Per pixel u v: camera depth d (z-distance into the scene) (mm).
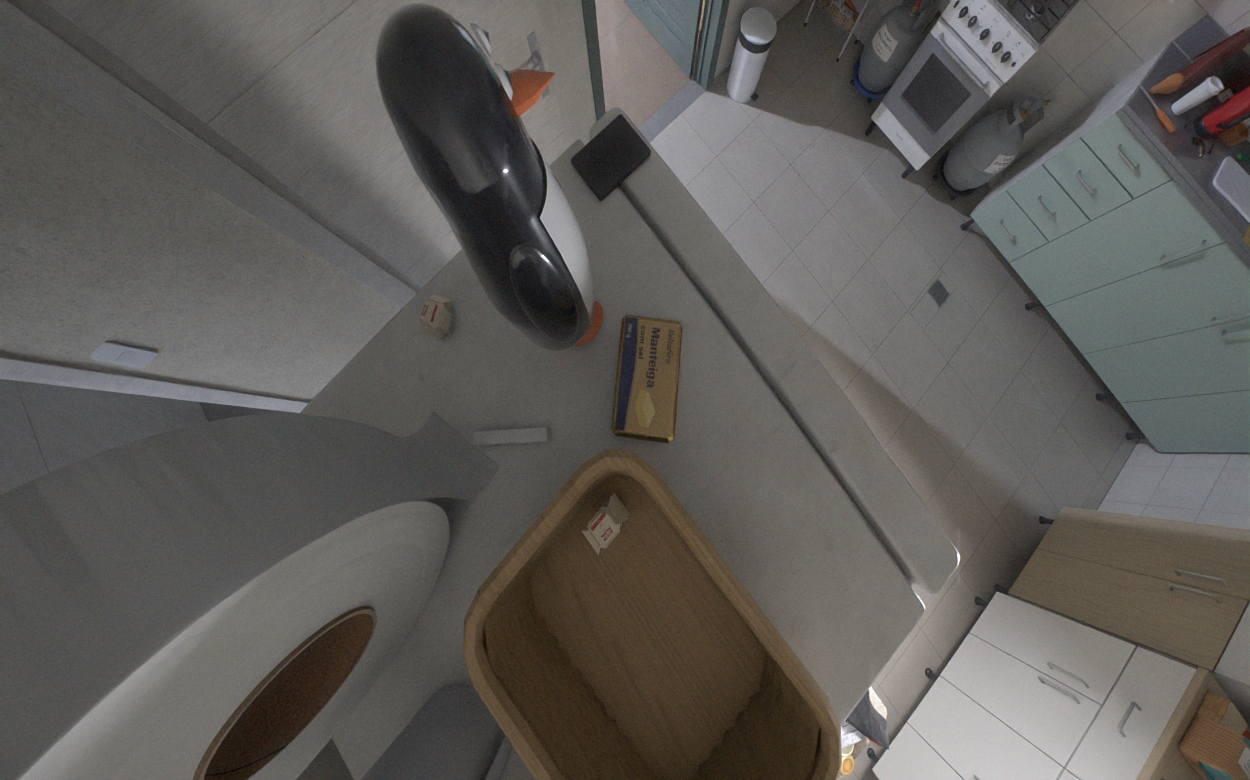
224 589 109
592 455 298
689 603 278
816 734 200
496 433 289
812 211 2205
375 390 306
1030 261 1916
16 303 714
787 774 205
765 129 2289
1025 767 1230
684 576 280
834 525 289
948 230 2190
